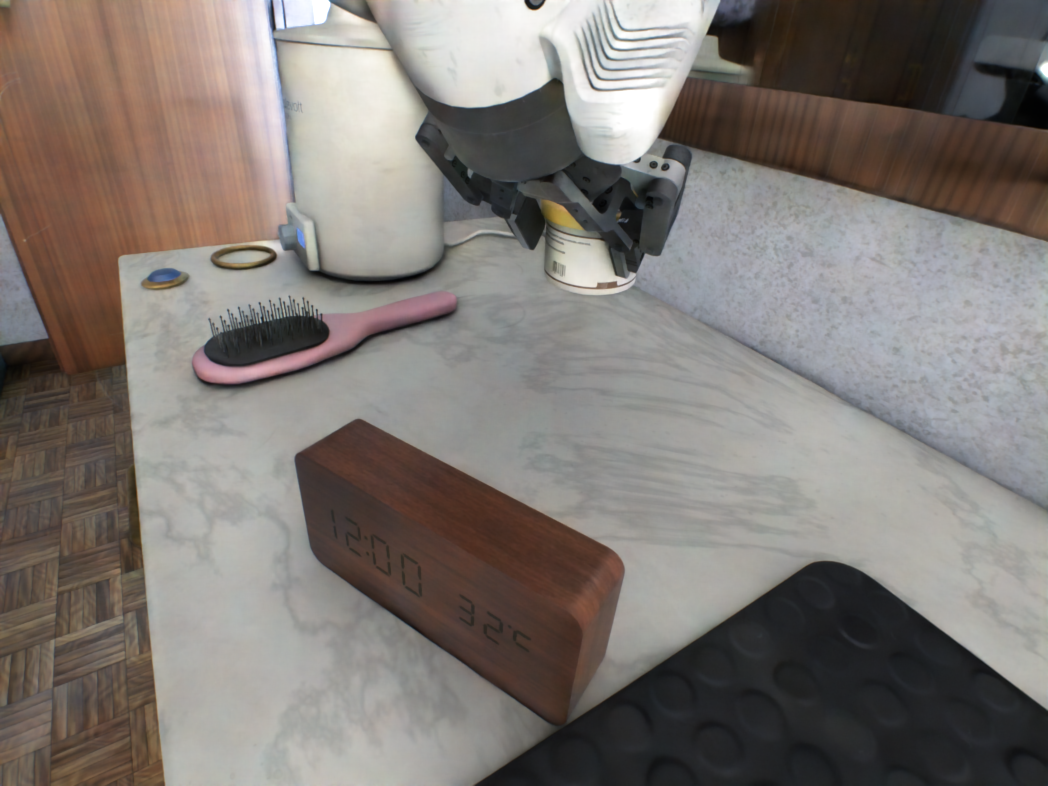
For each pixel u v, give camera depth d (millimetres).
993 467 406
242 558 285
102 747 978
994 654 270
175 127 1786
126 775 944
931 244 408
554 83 190
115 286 1889
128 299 523
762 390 472
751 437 412
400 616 261
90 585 1251
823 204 469
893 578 307
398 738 219
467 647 238
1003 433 396
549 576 203
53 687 1056
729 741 222
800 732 227
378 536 241
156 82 1707
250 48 1804
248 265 604
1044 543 339
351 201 542
